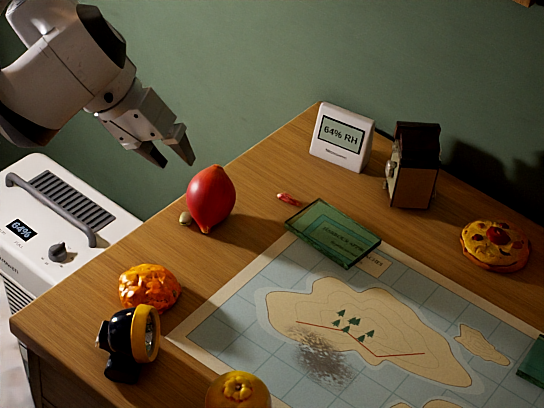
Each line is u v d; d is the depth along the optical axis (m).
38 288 1.945
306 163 1.657
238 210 1.559
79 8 1.247
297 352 1.367
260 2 1.789
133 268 1.414
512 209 1.628
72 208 2.051
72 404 1.393
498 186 1.648
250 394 1.218
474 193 1.646
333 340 1.389
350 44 1.706
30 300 1.985
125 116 1.388
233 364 1.341
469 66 1.575
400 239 1.549
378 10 1.636
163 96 2.078
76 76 1.216
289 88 1.844
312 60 1.777
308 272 1.478
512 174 1.619
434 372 1.364
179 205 1.554
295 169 1.643
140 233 1.501
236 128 1.984
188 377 1.318
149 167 2.220
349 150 1.641
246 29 1.842
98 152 2.317
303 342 1.381
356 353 1.376
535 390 1.357
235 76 1.917
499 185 1.646
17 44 2.325
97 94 1.337
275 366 1.346
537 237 1.585
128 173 2.280
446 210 1.609
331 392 1.323
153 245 1.486
